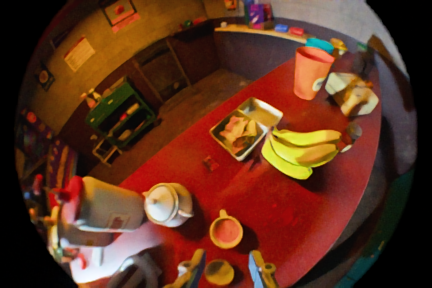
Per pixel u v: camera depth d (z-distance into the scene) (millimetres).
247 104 392
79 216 127
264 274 67
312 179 242
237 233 201
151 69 1675
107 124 1572
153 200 204
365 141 226
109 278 162
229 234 203
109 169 1707
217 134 377
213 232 206
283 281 134
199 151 367
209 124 415
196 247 225
